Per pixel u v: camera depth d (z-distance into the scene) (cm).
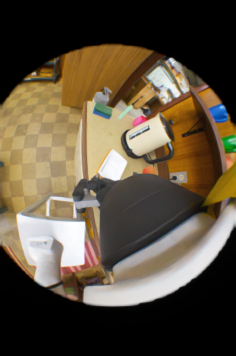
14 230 44.1
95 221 27.4
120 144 36.6
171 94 142.7
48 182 84.3
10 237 36.1
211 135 14.5
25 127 63.1
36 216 26.7
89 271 88.8
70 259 28.9
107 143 32.8
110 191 5.4
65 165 98.3
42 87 64.5
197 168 30.1
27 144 67.9
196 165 30.5
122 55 26.6
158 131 22.4
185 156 36.2
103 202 5.4
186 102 25.0
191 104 22.9
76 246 33.0
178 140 38.1
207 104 14.7
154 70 75.7
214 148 15.1
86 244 98.9
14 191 55.4
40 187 77.7
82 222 37.4
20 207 57.8
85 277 80.4
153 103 196.8
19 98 43.6
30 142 70.3
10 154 52.8
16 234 44.2
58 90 84.5
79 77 51.6
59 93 86.8
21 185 62.5
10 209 47.7
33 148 73.4
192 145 30.9
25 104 54.7
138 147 32.2
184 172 35.2
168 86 111.7
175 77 72.1
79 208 7.5
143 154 36.6
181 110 30.1
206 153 24.4
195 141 28.7
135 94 142.5
